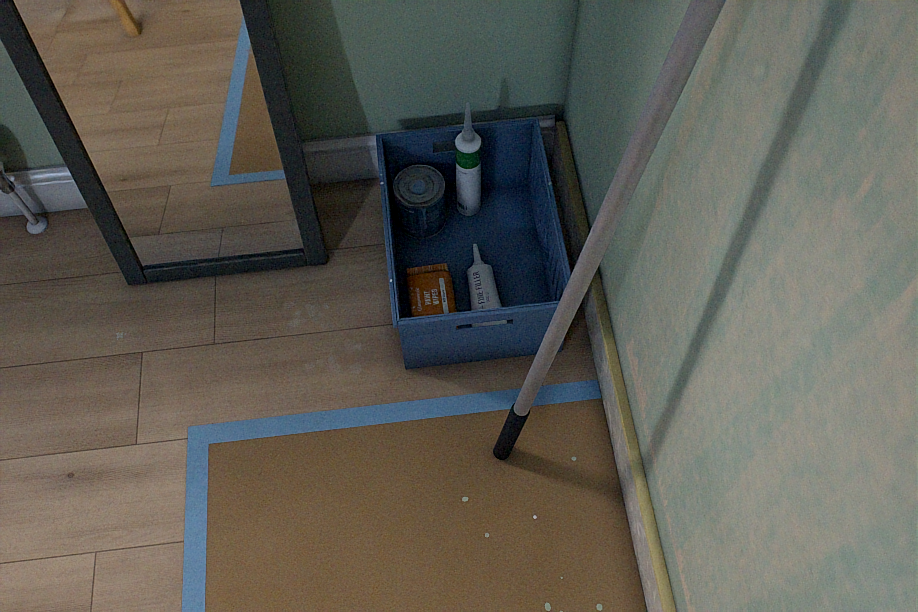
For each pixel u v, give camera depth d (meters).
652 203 1.199
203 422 1.602
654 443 1.334
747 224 0.868
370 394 1.624
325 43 1.542
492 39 1.581
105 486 1.546
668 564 1.330
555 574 1.461
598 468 1.548
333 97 1.663
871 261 0.639
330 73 1.607
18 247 1.794
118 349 1.677
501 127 1.676
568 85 1.693
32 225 1.805
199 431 1.592
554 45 1.612
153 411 1.614
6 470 1.563
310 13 1.480
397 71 1.623
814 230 0.725
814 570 0.800
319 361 1.658
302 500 1.528
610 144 1.404
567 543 1.485
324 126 1.731
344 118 1.718
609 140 1.408
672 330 1.170
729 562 1.040
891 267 0.613
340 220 1.814
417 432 1.586
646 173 1.212
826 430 0.743
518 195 1.832
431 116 1.743
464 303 1.709
